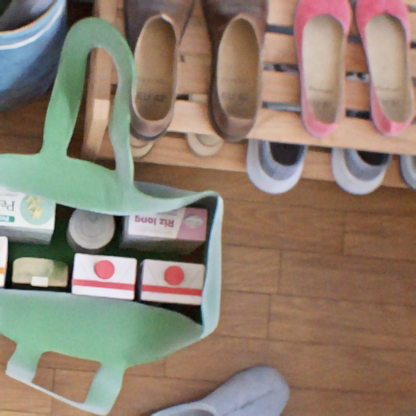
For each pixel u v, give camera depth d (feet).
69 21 6.923
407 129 5.620
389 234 6.789
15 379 6.694
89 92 6.439
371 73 5.481
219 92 5.539
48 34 5.710
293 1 5.688
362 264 6.770
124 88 5.473
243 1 5.498
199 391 6.689
